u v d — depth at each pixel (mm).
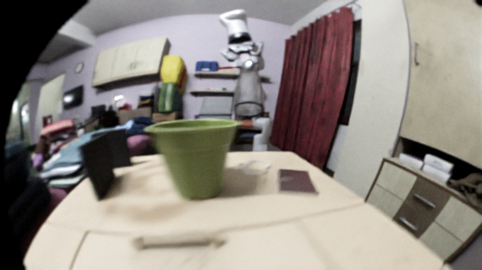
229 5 1105
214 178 185
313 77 1500
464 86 294
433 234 468
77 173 209
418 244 138
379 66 723
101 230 92
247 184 252
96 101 1275
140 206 151
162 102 1603
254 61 346
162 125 169
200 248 121
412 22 312
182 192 177
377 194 807
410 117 653
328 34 1090
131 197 161
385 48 612
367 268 114
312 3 1052
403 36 444
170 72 1446
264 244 141
